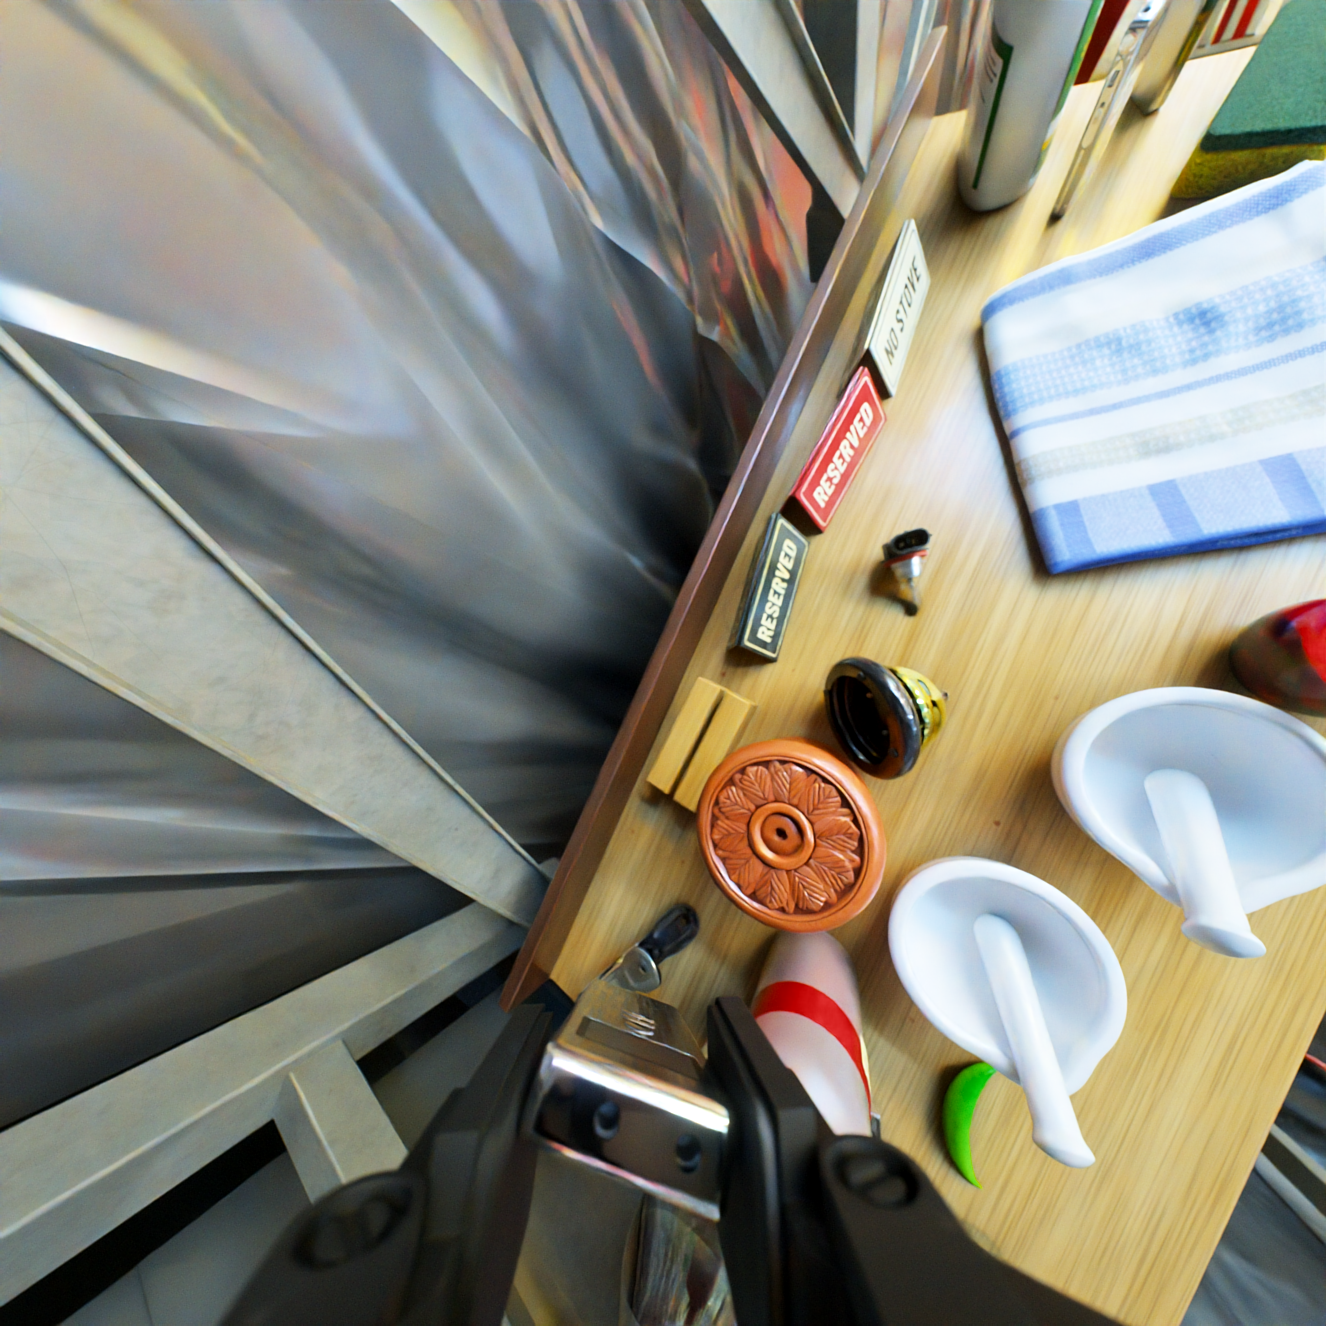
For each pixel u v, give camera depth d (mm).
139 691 120
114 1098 198
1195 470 225
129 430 902
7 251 245
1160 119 275
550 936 317
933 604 280
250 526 1121
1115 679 235
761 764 215
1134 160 277
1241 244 233
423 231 402
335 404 396
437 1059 335
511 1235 55
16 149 237
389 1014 296
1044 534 252
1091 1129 209
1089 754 223
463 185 415
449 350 459
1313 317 214
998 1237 215
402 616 1566
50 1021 1200
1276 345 221
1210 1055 197
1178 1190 194
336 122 331
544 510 656
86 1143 183
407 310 415
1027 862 237
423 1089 312
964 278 310
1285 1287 459
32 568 99
